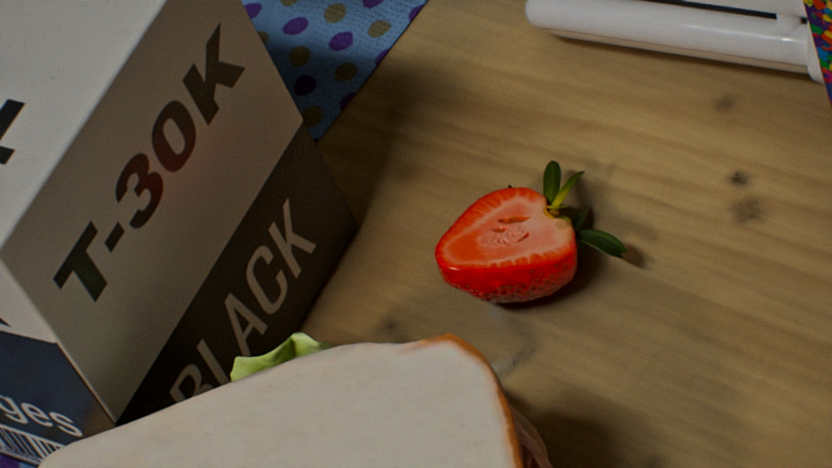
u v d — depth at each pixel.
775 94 0.704
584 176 0.707
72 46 0.617
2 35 0.627
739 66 0.714
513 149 0.722
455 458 0.586
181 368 0.657
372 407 0.602
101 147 0.607
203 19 0.632
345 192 0.732
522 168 0.716
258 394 0.615
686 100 0.713
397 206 0.722
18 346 0.624
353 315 0.702
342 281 0.711
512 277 0.665
